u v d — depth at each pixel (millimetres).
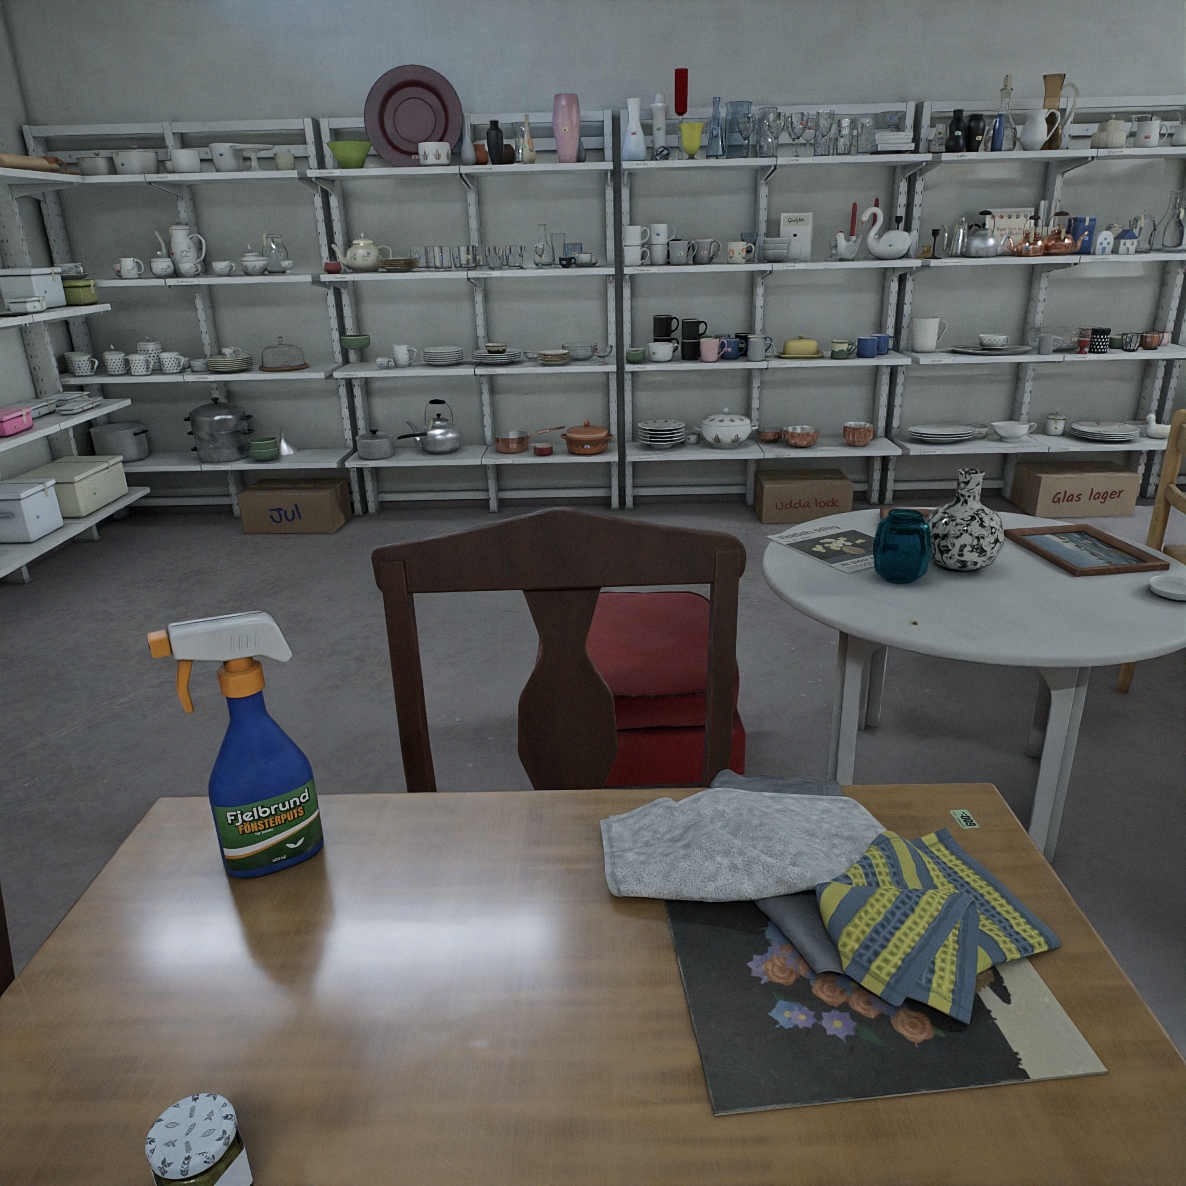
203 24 3698
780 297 4083
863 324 4125
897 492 4418
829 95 3782
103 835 2059
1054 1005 607
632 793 851
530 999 625
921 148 3765
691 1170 509
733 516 4210
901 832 787
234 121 3743
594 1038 594
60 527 3472
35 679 2805
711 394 4246
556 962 657
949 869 728
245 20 3692
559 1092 557
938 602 1771
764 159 3528
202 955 671
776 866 686
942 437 4012
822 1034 590
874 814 812
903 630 1653
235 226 3984
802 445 4011
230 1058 586
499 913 705
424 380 4230
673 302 4093
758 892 686
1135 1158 510
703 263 3746
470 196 3843
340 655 2914
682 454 3968
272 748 726
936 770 2223
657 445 4051
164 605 3350
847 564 1969
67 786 2248
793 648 2882
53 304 3505
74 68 3760
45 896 1871
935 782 2175
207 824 822
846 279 4053
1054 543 2063
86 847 2019
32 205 3847
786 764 2263
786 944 664
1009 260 3662
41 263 3900
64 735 2481
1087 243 3812
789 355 3871
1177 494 2245
